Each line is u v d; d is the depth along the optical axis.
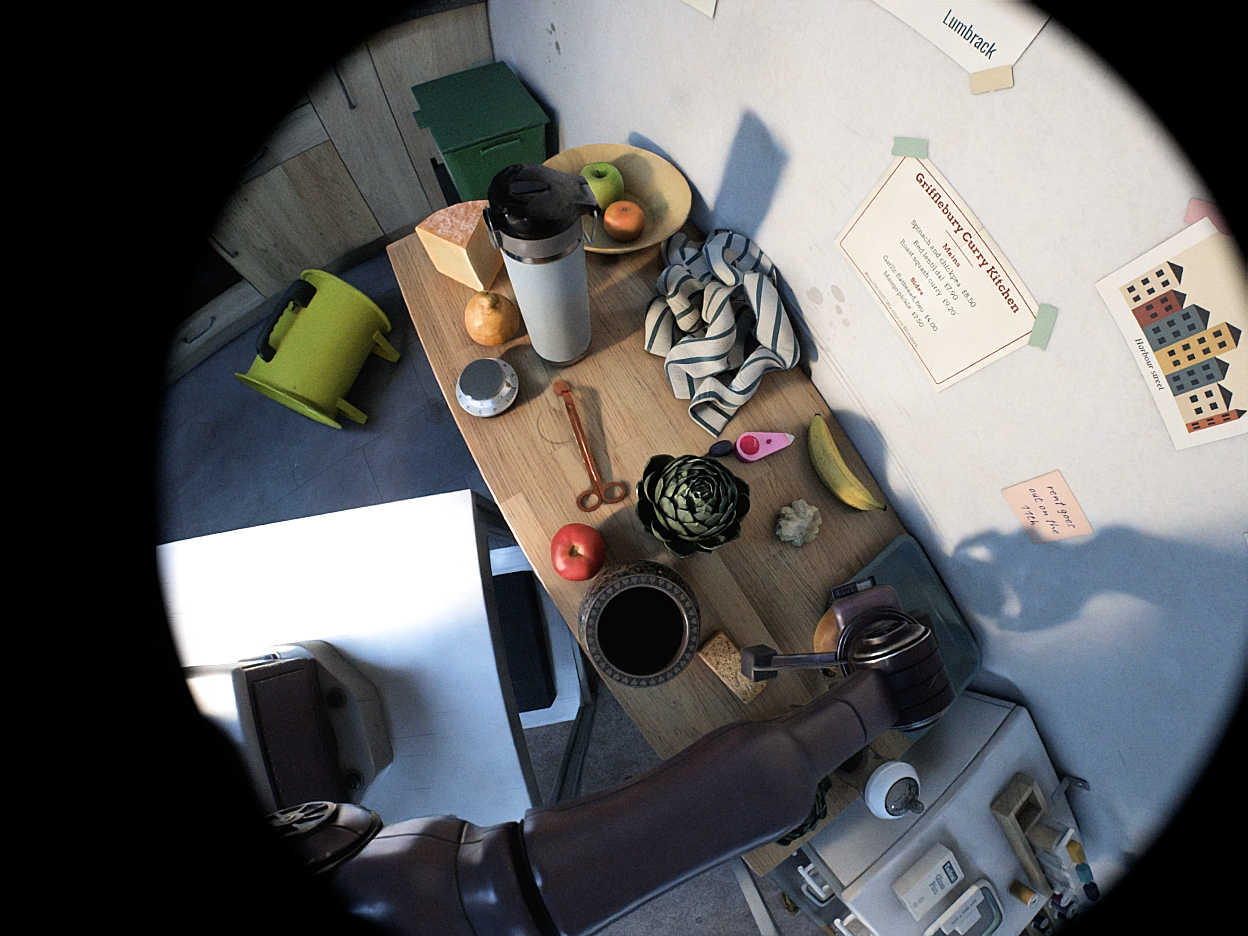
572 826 0.109
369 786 0.315
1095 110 0.160
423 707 0.389
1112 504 0.290
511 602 0.992
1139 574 0.287
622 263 0.563
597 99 0.622
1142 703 0.320
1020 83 0.186
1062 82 0.165
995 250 0.279
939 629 0.549
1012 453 0.366
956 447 0.428
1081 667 0.388
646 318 0.520
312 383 0.905
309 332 0.877
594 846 0.104
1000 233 0.268
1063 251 0.234
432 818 0.114
